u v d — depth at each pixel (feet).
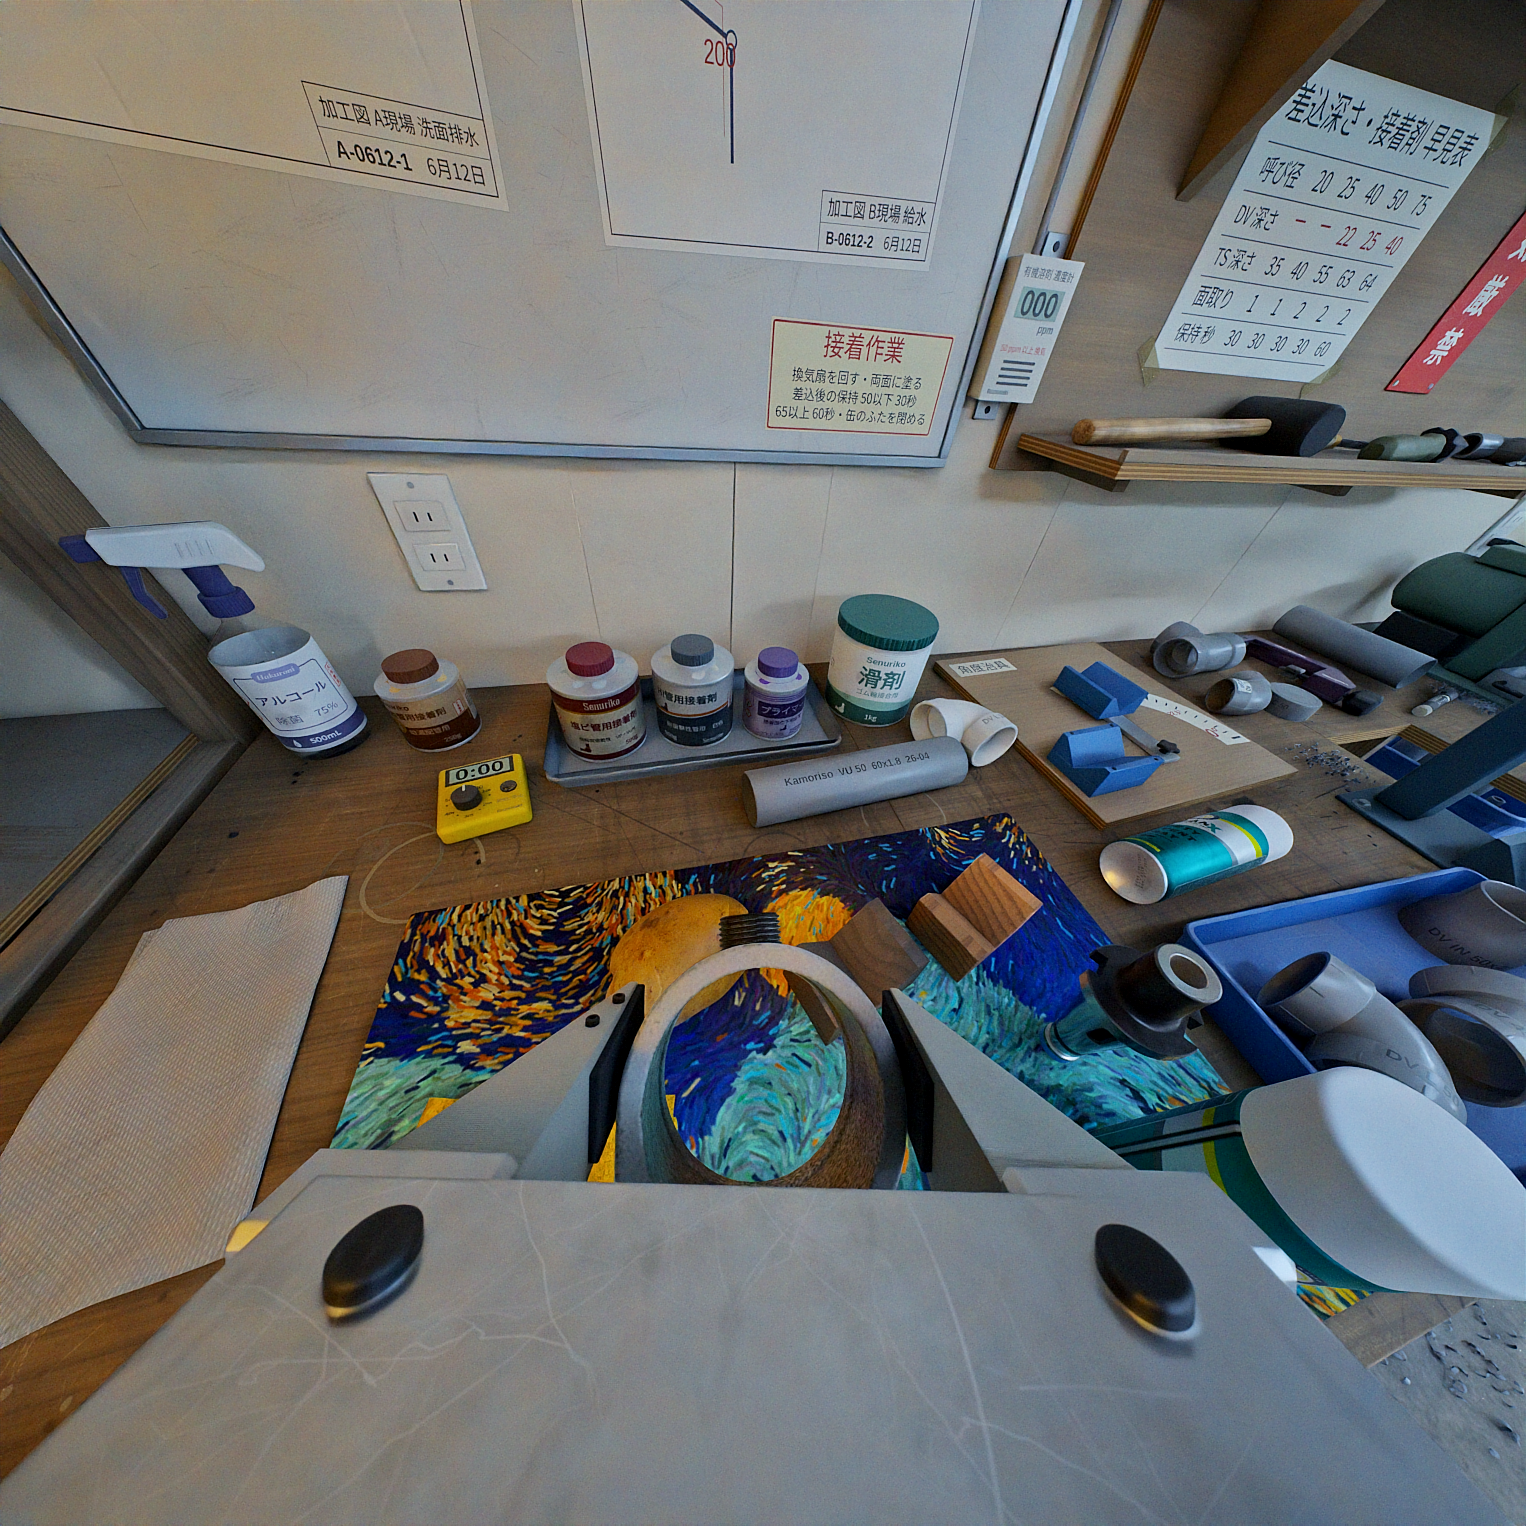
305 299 1.172
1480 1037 1.196
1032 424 1.794
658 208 1.209
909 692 1.952
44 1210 0.823
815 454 1.688
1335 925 1.445
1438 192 1.588
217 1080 0.975
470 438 1.434
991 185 1.329
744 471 1.711
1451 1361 2.598
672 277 1.302
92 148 0.969
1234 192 1.455
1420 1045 1.001
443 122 1.047
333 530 1.536
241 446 1.317
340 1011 1.090
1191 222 1.483
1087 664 2.496
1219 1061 1.147
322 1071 1.004
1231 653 2.479
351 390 1.302
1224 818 1.504
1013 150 1.292
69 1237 0.804
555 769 1.668
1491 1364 2.600
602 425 1.491
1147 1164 0.770
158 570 1.497
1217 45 1.237
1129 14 1.198
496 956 1.195
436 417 1.383
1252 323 1.732
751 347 1.447
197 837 1.399
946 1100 0.263
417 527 1.562
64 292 1.080
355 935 1.221
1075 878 1.520
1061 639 2.724
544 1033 1.068
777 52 1.090
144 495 1.370
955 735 1.809
